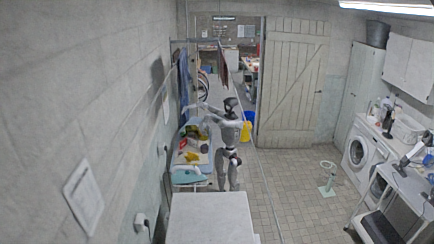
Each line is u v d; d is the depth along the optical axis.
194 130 2.240
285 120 3.325
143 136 1.314
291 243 2.045
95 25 0.684
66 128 0.548
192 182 1.690
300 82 3.001
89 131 0.681
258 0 2.577
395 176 1.499
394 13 1.749
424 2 0.758
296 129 3.389
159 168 1.710
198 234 1.295
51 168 0.468
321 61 2.852
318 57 2.808
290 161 3.270
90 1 0.622
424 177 1.469
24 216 0.347
